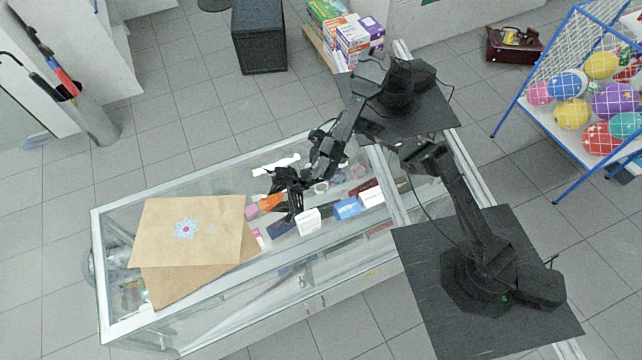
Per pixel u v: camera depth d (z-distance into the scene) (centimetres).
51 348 184.2
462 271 88.5
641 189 221.2
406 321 184.4
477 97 269.9
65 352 182.9
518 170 232.4
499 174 231.3
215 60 306.4
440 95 130.2
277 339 182.1
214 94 283.3
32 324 191.2
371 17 254.8
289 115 267.5
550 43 181.1
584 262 197.6
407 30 281.8
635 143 175.8
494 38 288.8
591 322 180.7
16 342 186.5
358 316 186.7
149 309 97.5
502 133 249.8
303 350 178.8
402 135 120.6
